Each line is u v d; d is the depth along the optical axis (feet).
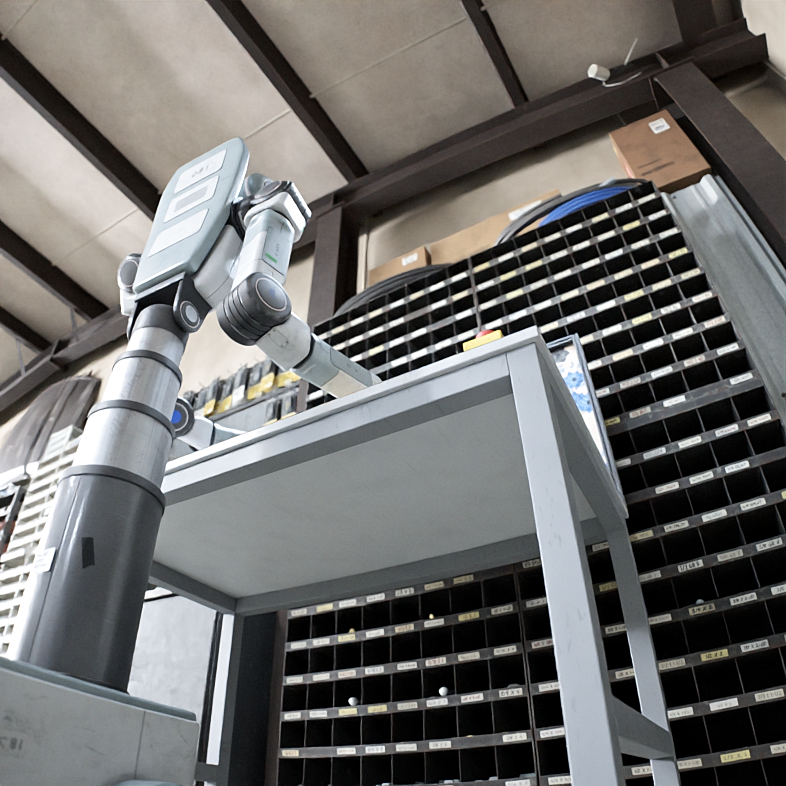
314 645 6.000
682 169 8.218
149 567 2.575
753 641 3.916
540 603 5.011
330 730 5.803
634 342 6.031
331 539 4.706
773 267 6.647
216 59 11.025
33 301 17.583
